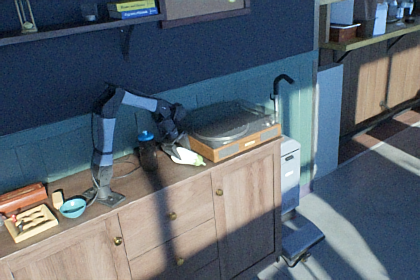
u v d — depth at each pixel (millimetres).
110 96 1527
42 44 1557
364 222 2661
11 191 1582
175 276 1828
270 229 2196
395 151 3561
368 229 2592
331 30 3068
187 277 1880
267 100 2449
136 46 1805
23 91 1565
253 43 2240
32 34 1346
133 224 1591
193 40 1986
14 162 1622
